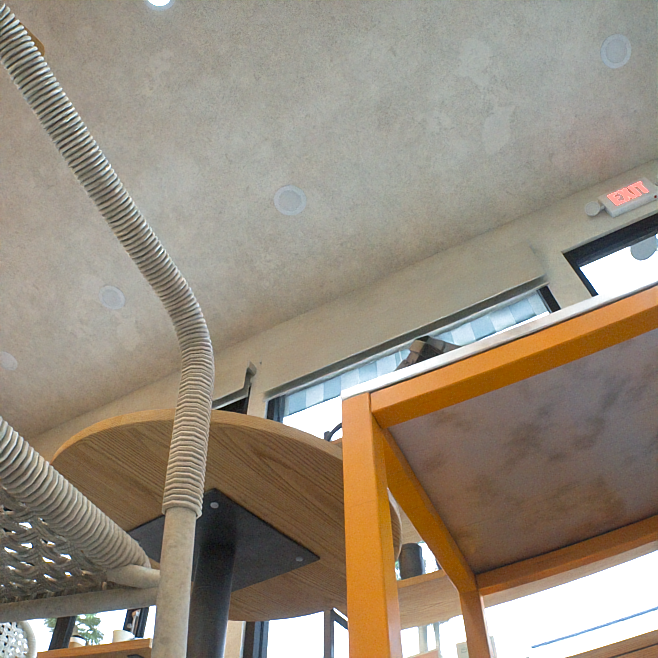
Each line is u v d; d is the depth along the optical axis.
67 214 2.993
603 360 0.536
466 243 3.106
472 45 2.465
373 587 0.385
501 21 2.386
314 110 2.677
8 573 0.365
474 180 2.903
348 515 0.448
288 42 2.467
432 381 0.527
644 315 0.464
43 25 2.347
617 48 2.419
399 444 0.606
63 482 0.307
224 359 3.496
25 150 2.743
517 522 0.710
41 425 4.069
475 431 0.595
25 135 2.691
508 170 2.863
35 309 3.394
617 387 0.560
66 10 2.312
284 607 0.970
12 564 0.353
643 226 2.489
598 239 2.573
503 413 0.579
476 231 3.091
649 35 2.375
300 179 2.905
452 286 2.747
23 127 2.662
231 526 0.789
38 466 0.289
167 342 3.564
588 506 0.695
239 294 3.344
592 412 0.582
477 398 0.565
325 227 3.078
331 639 1.376
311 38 2.456
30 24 2.338
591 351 0.489
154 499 0.761
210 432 0.672
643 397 0.570
